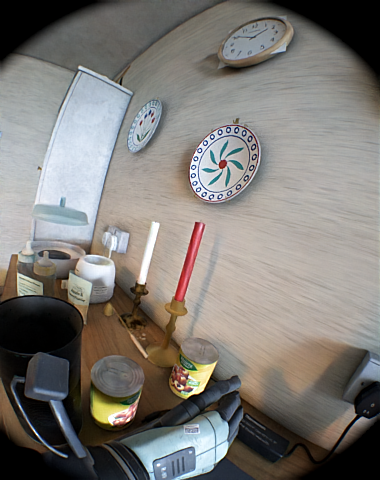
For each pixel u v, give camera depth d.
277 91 0.323
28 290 0.337
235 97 0.404
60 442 0.138
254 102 0.366
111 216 0.847
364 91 0.189
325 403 0.214
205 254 0.439
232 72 0.413
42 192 0.761
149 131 0.660
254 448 0.196
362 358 0.193
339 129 0.240
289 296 0.298
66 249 0.778
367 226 0.216
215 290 0.410
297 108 0.295
